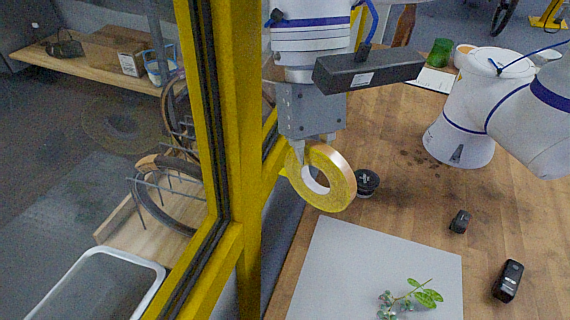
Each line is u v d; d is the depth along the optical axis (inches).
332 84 13.72
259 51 21.53
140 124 93.69
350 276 31.33
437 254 33.50
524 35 145.06
